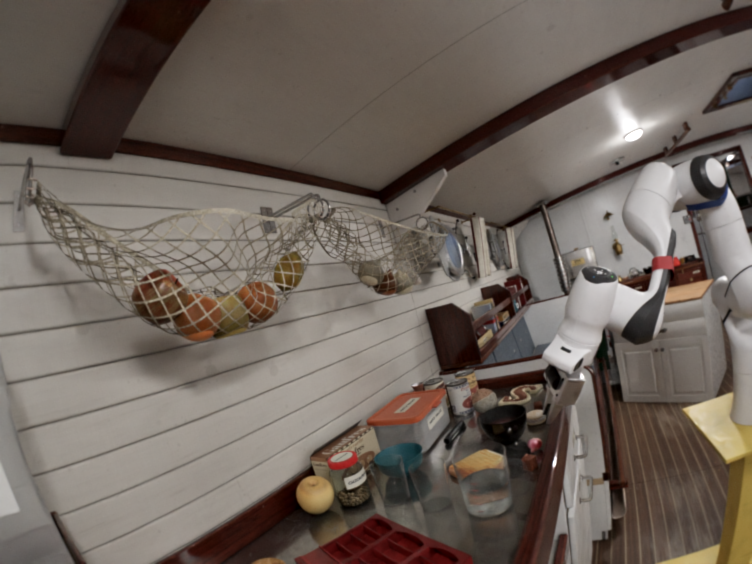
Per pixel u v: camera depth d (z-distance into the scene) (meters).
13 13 0.235
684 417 1.837
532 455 0.667
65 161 0.496
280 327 0.879
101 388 0.482
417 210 1.475
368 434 0.912
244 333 0.782
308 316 0.977
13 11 0.232
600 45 0.917
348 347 1.085
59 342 0.439
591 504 1.227
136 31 0.373
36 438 0.359
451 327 1.544
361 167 1.240
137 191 0.626
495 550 0.450
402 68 0.802
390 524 0.563
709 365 1.840
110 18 0.353
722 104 1.683
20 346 0.379
